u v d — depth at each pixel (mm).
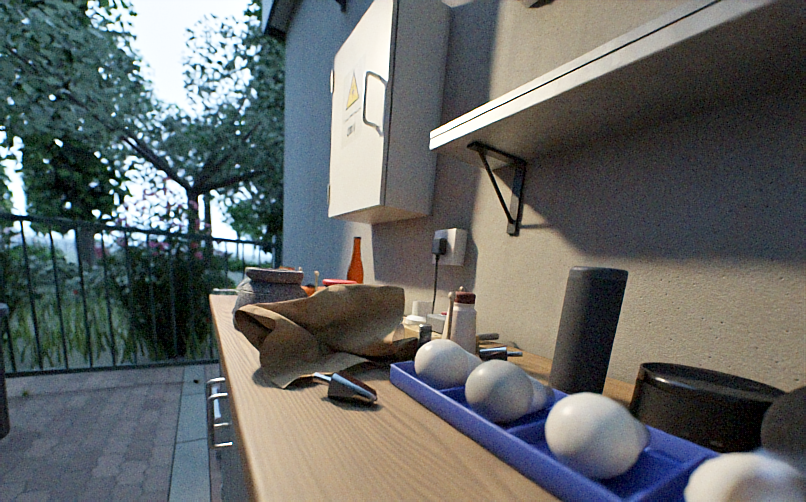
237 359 436
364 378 407
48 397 2110
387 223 1135
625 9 494
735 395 288
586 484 195
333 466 226
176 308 3002
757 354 388
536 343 644
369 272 1268
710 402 294
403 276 1057
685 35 303
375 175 843
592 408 217
